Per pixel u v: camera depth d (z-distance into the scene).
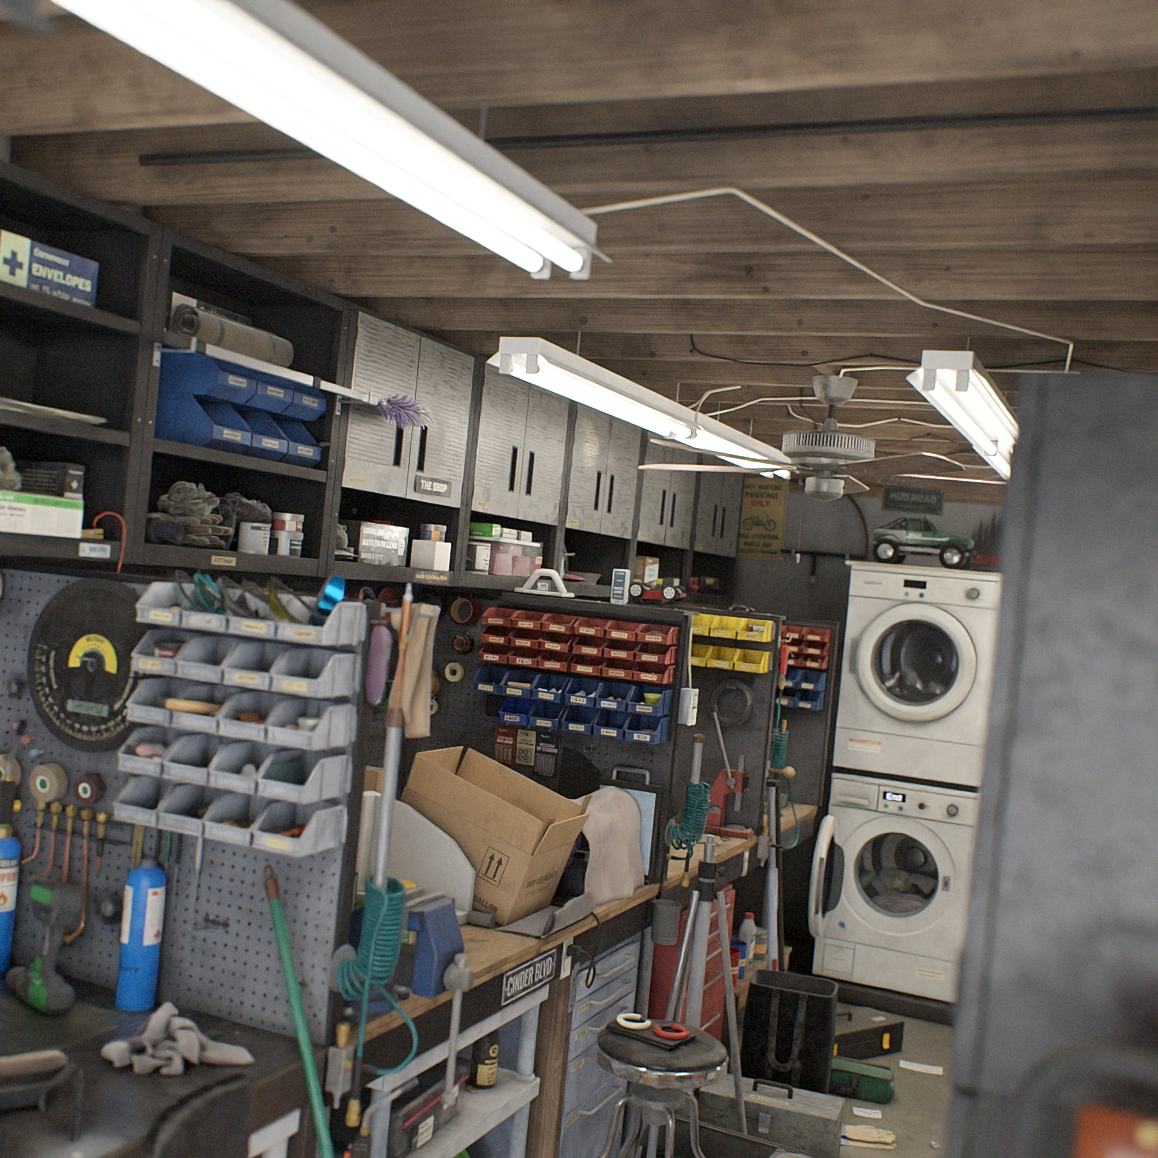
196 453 2.981
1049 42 1.626
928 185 2.482
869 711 6.382
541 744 4.331
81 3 1.288
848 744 6.416
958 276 2.853
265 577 3.750
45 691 2.780
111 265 2.856
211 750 2.615
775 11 1.764
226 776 2.450
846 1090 5.102
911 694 6.334
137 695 2.579
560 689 4.302
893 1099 5.140
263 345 3.339
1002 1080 1.182
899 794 6.305
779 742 5.107
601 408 3.922
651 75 1.831
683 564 6.056
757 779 5.150
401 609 2.540
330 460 3.448
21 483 2.831
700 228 2.656
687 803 4.127
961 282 2.850
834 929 6.413
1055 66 1.635
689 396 4.804
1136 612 1.151
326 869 2.515
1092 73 1.990
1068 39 1.617
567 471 4.781
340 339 3.441
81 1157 1.964
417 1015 2.828
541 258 2.226
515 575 4.569
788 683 5.981
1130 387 1.159
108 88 2.215
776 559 7.505
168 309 3.174
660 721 4.076
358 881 3.559
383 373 3.634
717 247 2.643
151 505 3.297
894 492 7.258
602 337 4.061
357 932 2.691
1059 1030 1.165
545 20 1.898
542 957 3.404
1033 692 1.182
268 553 3.381
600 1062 3.523
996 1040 1.185
